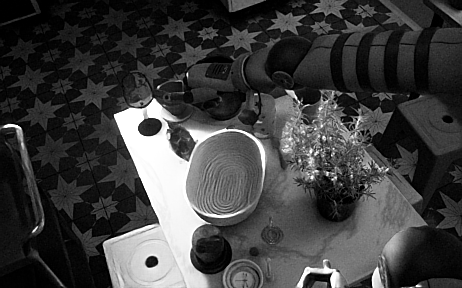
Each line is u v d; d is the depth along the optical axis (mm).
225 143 1361
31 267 1516
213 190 1312
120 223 2143
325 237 1205
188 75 795
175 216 1282
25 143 1340
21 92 2729
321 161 1069
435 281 517
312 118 1402
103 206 2208
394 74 573
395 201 1248
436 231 556
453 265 526
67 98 2664
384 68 578
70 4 3212
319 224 1228
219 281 1160
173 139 1349
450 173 2142
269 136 1407
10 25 3131
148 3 3137
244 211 1177
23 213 1271
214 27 2923
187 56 2784
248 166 1351
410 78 566
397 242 562
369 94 2473
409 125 1774
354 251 1175
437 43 542
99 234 2119
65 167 2367
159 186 1346
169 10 3070
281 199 1284
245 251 1202
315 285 1132
